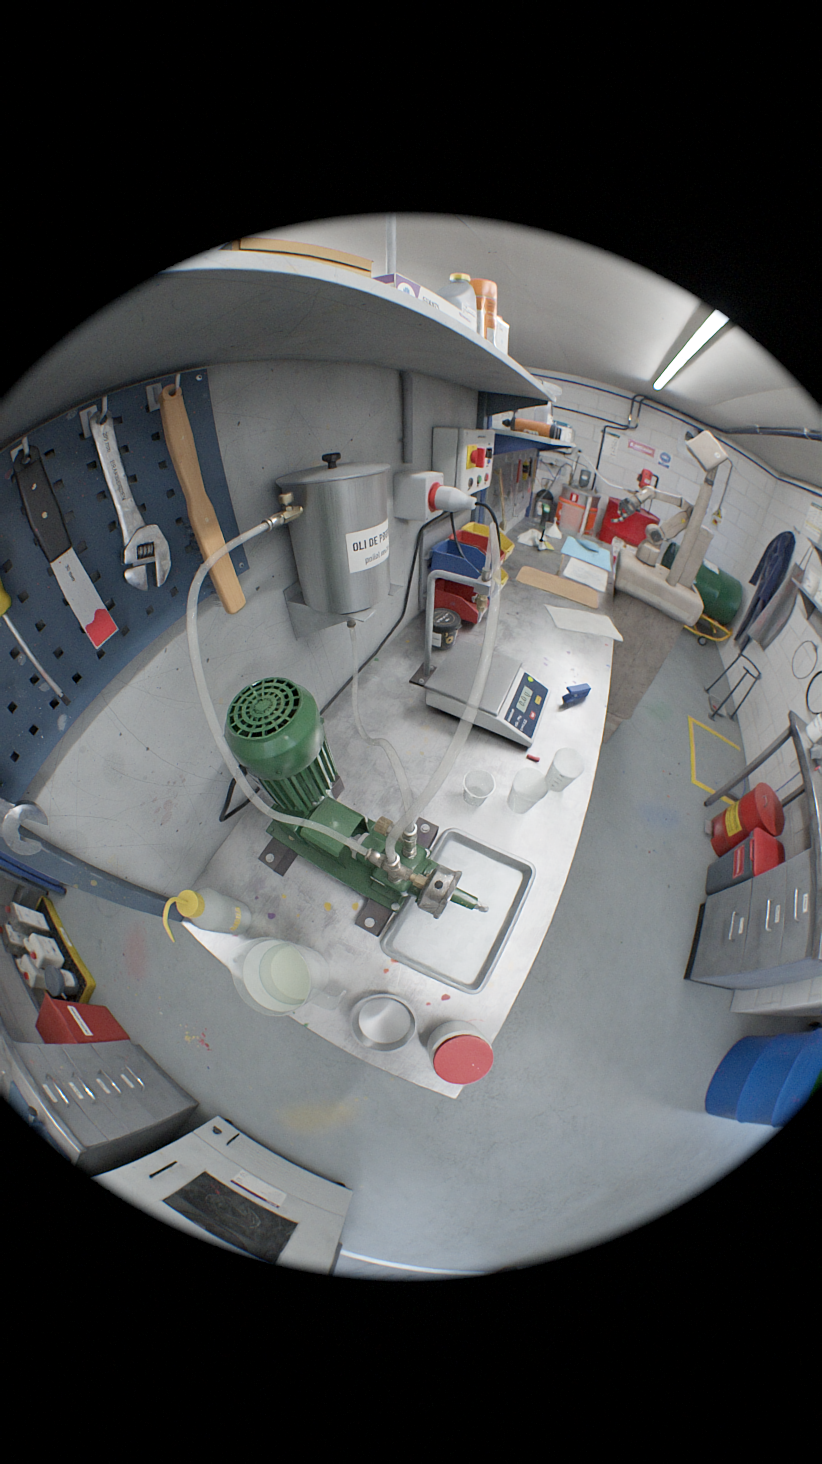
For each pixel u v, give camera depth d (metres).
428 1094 0.844
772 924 0.601
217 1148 0.407
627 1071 0.773
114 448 0.118
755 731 1.670
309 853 0.536
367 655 0.852
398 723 0.772
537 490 2.866
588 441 2.085
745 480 1.260
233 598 0.331
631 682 1.478
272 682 0.394
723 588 2.000
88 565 0.185
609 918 1.258
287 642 0.562
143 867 0.413
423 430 0.550
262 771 0.358
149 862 0.424
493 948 0.492
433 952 0.495
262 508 0.366
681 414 1.204
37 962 0.693
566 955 1.184
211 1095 0.725
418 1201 0.415
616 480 2.275
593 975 1.111
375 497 0.347
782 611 1.331
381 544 0.411
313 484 0.300
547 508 1.577
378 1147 0.658
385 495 0.366
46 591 0.153
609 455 2.088
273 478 0.348
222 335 0.084
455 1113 0.776
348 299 0.074
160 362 0.082
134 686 0.320
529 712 0.740
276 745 0.338
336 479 0.297
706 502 0.633
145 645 0.296
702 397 0.628
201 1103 0.679
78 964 0.914
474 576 0.840
